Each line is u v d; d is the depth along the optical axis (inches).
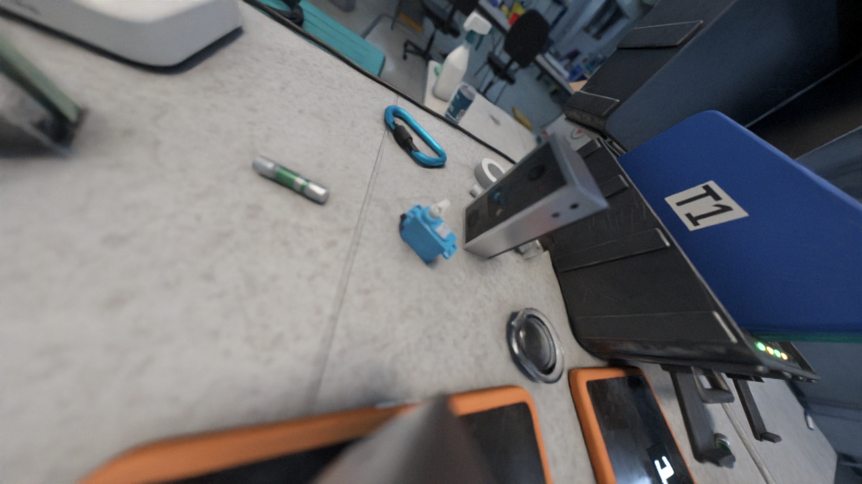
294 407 3.87
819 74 12.85
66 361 2.95
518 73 222.04
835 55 12.14
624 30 381.33
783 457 14.99
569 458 6.25
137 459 2.64
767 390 21.44
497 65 83.94
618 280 8.33
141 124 4.74
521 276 9.31
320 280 5.10
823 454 20.77
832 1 10.49
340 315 4.96
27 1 4.15
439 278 6.96
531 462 5.12
